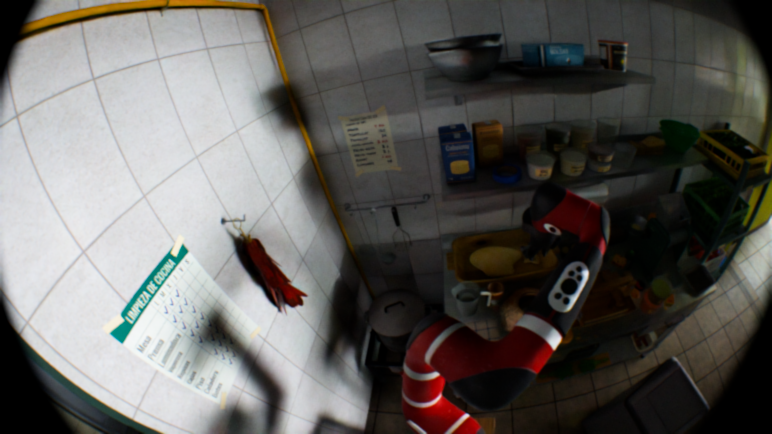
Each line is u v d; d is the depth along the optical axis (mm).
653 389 458
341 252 1435
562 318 329
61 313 167
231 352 566
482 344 363
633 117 856
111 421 760
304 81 1032
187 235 530
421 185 1238
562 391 1090
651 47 651
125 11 304
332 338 1153
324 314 1132
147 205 425
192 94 567
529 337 330
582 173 811
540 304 365
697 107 689
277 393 682
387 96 1029
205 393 425
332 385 1037
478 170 1011
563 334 324
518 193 1184
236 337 604
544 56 672
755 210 417
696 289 579
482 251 1176
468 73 727
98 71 279
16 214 113
